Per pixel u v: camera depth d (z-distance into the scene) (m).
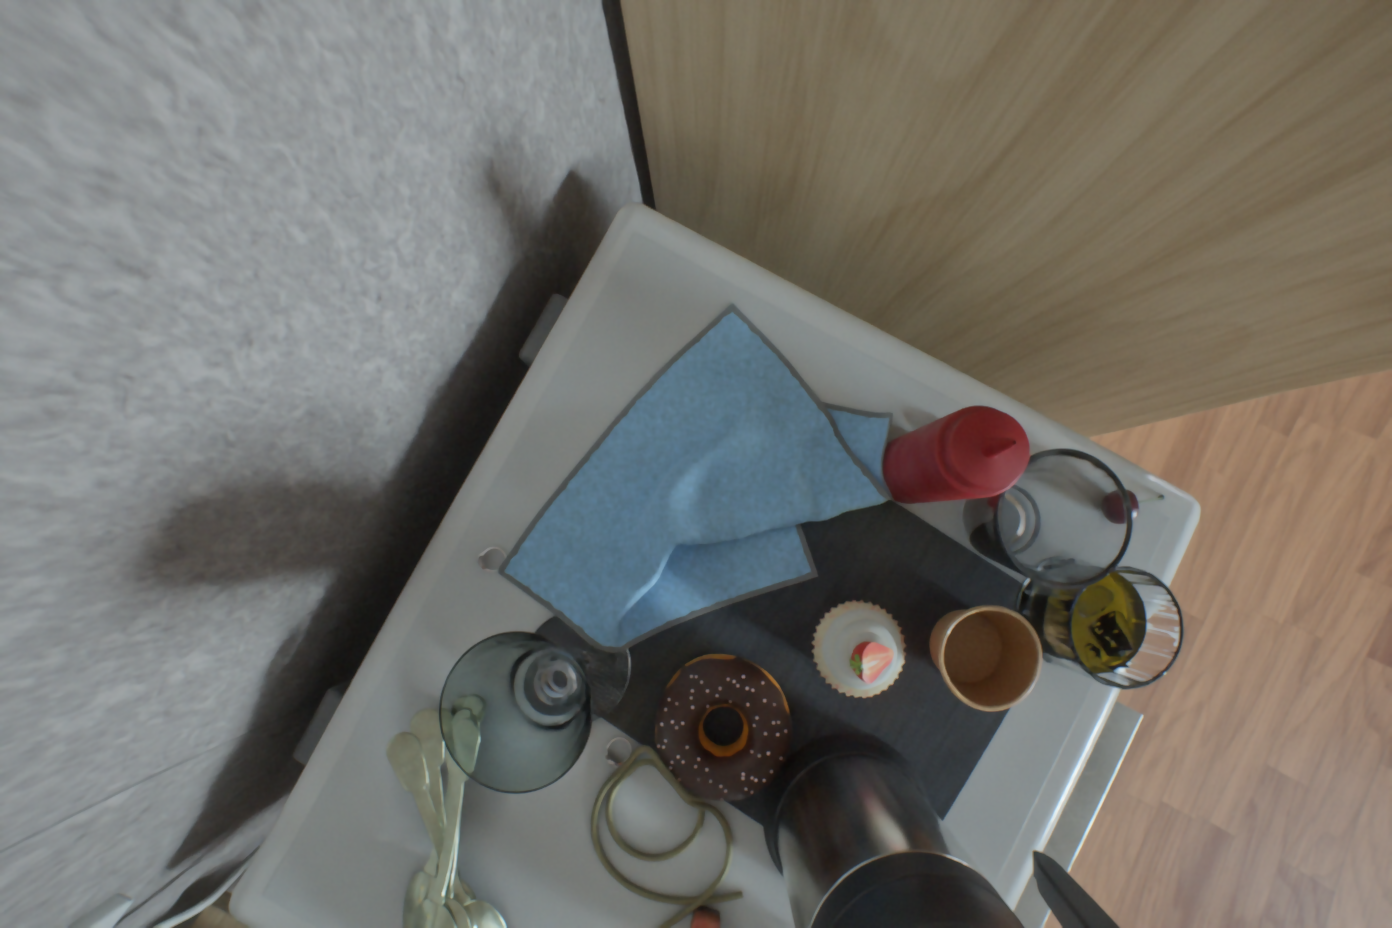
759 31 0.487
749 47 0.509
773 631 0.595
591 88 0.612
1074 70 0.383
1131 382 0.678
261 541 0.486
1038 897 0.599
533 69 0.512
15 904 0.471
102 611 0.379
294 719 0.684
